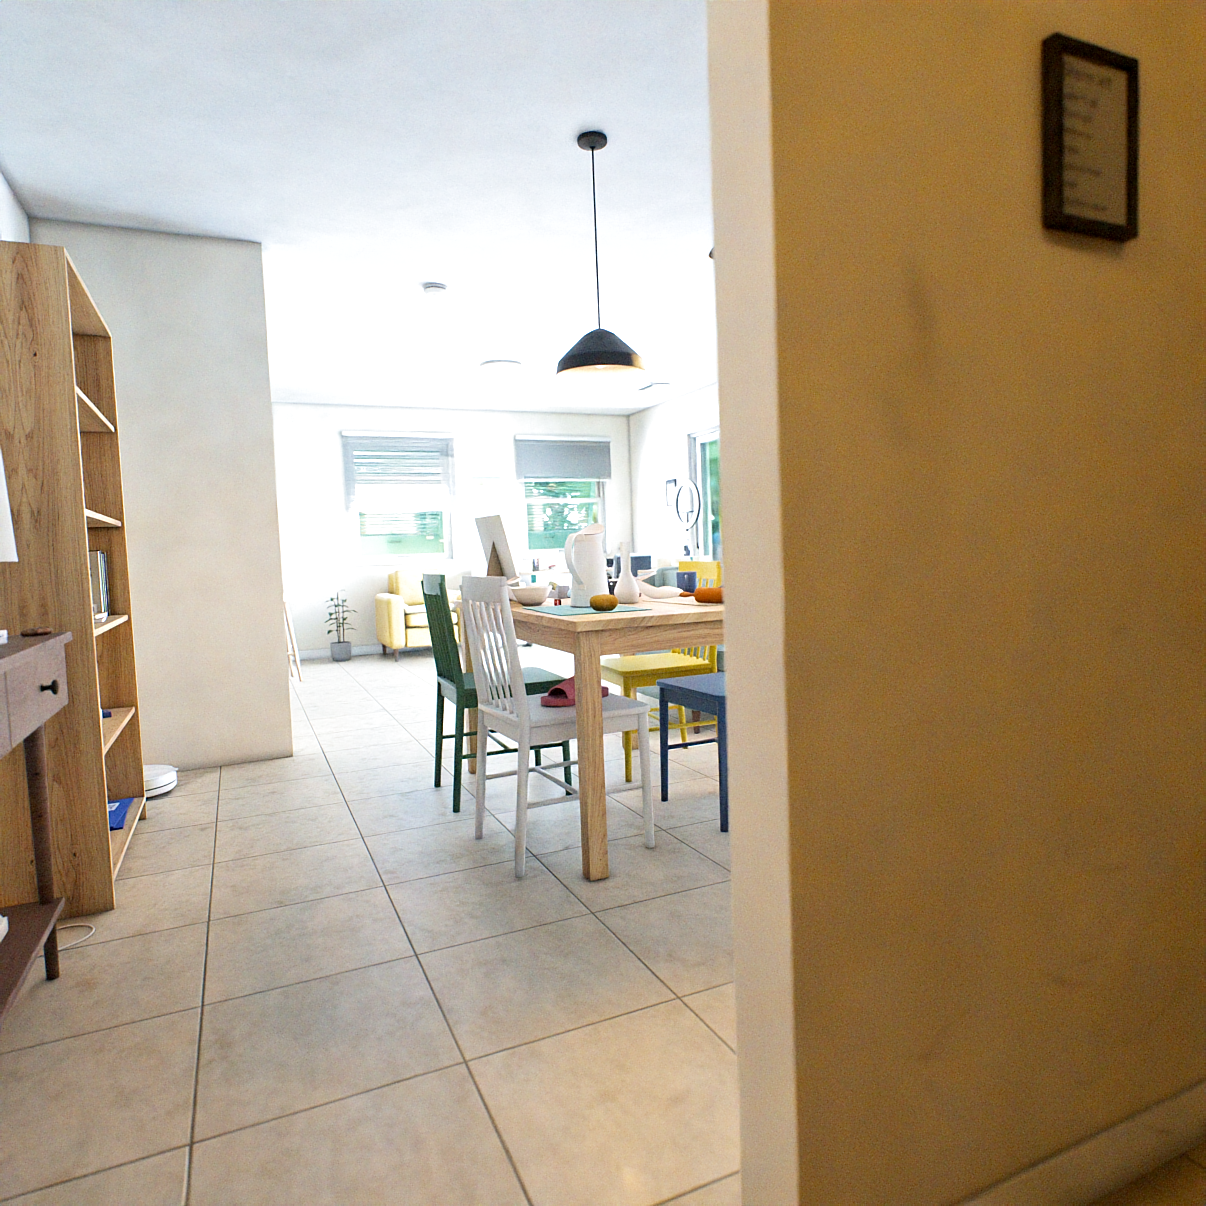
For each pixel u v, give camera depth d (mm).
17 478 2130
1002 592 1038
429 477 8205
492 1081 1462
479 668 2681
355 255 4017
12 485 2126
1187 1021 1238
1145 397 1140
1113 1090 1170
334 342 5609
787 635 901
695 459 8012
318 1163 1279
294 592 7751
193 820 3023
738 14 906
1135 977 1181
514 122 2833
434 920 2116
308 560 7791
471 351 6002
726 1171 1231
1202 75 1165
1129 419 1128
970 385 1001
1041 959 1096
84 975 1900
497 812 2980
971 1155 1054
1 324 2103
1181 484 1181
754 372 919
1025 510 1050
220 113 2706
